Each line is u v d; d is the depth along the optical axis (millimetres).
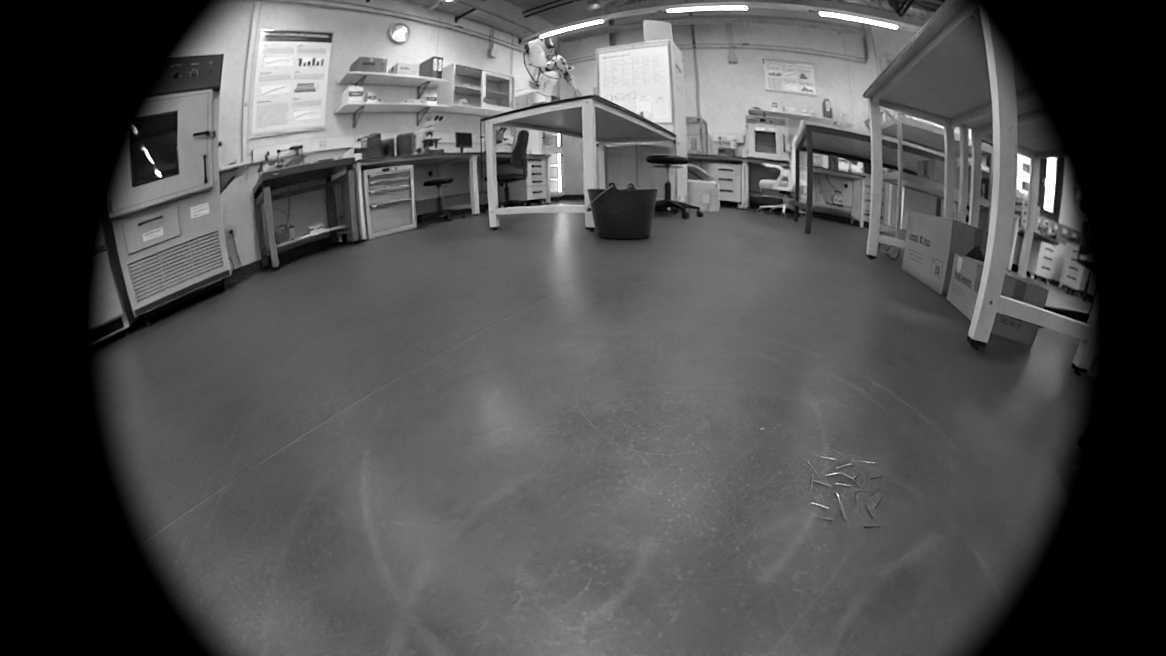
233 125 1412
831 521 216
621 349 540
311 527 203
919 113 931
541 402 414
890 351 484
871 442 292
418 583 184
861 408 352
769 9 3312
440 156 3102
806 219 2124
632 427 367
